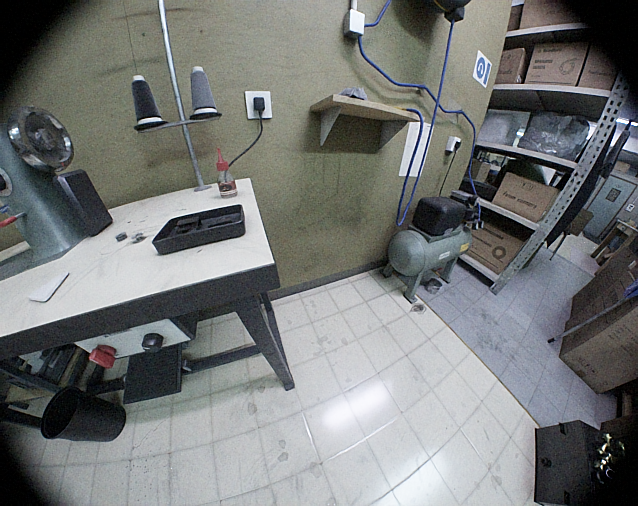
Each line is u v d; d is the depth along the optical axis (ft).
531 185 2.387
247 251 0.583
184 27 0.753
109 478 0.901
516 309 3.049
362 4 1.004
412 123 2.171
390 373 2.303
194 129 1.339
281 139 1.753
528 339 2.416
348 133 1.983
